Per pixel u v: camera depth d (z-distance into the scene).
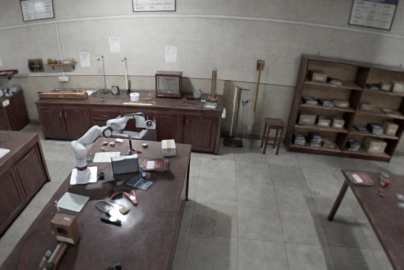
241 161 4.644
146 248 2.059
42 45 5.171
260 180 4.169
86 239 2.143
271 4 3.899
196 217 3.549
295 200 3.728
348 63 3.765
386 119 4.366
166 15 4.380
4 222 3.283
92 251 2.038
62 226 1.991
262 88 4.723
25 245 2.076
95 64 5.187
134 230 2.222
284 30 4.073
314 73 4.084
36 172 3.928
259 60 4.444
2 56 5.494
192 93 5.071
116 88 5.048
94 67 5.227
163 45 4.707
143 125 2.862
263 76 4.598
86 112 4.922
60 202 2.523
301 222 3.354
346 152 4.582
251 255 2.975
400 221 2.202
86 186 2.736
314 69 4.277
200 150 4.913
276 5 3.887
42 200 3.900
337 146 4.746
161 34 4.602
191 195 3.931
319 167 4.411
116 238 2.151
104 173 2.857
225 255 3.002
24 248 2.049
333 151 4.660
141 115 2.868
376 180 2.774
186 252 3.069
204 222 3.466
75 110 4.948
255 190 3.967
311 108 4.670
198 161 4.681
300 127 4.928
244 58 4.507
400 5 3.331
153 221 2.305
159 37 4.640
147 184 2.719
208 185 4.114
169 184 2.732
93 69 5.256
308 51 4.153
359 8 3.544
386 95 4.140
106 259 1.974
